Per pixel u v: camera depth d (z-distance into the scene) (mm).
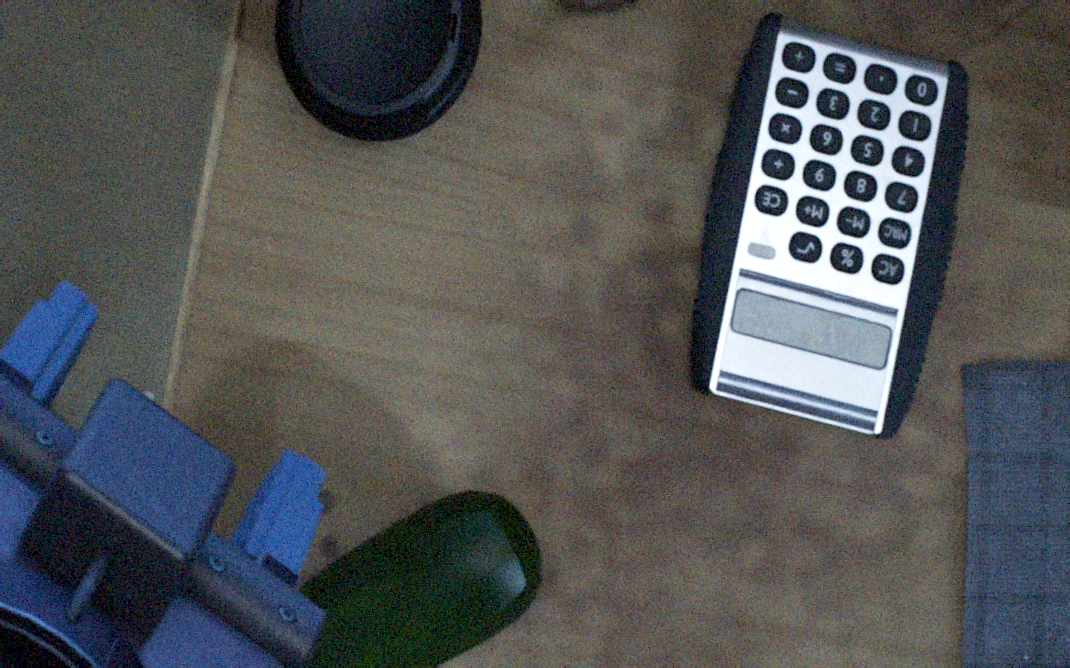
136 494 456
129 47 835
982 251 836
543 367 839
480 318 841
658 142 841
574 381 839
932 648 832
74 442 458
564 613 836
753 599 834
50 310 530
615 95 842
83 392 831
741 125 824
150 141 833
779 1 841
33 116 835
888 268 820
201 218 834
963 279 836
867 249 823
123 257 832
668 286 838
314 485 545
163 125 833
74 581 460
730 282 822
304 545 527
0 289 833
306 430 841
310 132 845
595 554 837
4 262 833
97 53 835
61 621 440
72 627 440
